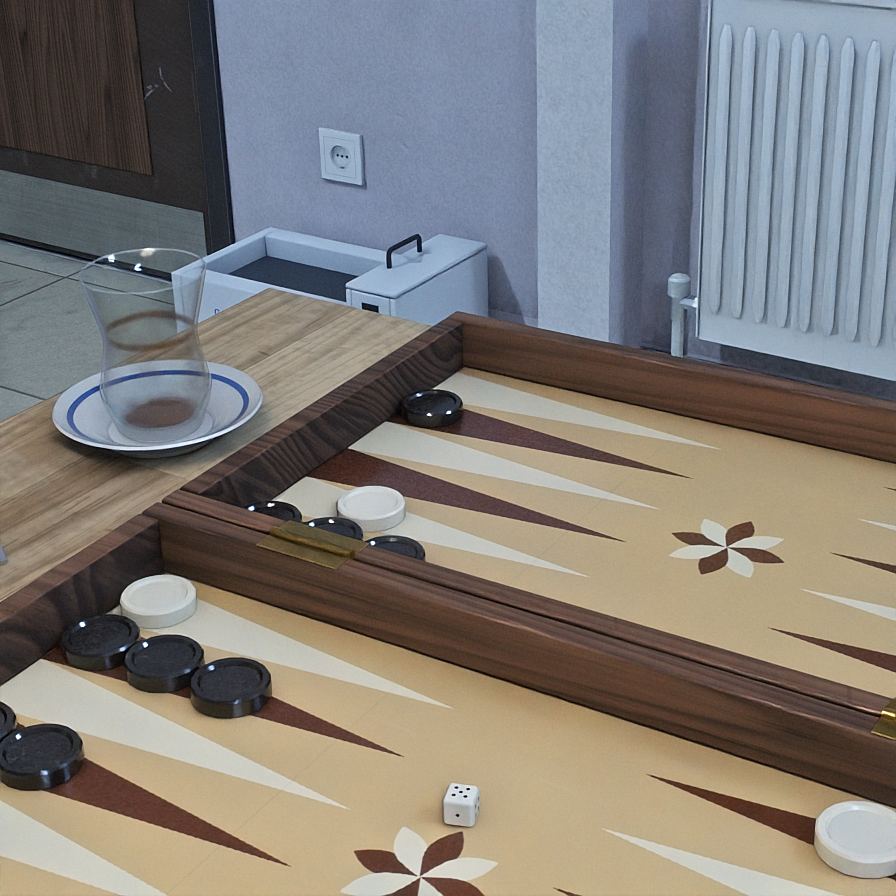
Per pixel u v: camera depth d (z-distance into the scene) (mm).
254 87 2874
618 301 2545
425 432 861
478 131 2655
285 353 973
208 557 728
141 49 2984
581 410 879
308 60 2788
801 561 739
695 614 704
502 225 2699
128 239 3185
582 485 806
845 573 730
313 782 613
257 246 2901
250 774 618
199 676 661
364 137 2785
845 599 711
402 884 564
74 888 567
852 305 2299
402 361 876
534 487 806
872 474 808
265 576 714
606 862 571
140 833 591
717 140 2316
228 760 626
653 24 2419
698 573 733
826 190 2267
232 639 697
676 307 2484
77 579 698
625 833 584
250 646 693
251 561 715
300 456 815
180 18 2907
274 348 980
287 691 664
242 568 720
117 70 3031
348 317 1018
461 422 870
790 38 2214
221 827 593
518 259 2707
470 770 617
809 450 832
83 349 2904
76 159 3178
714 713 617
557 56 2409
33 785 612
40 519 808
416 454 840
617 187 2461
